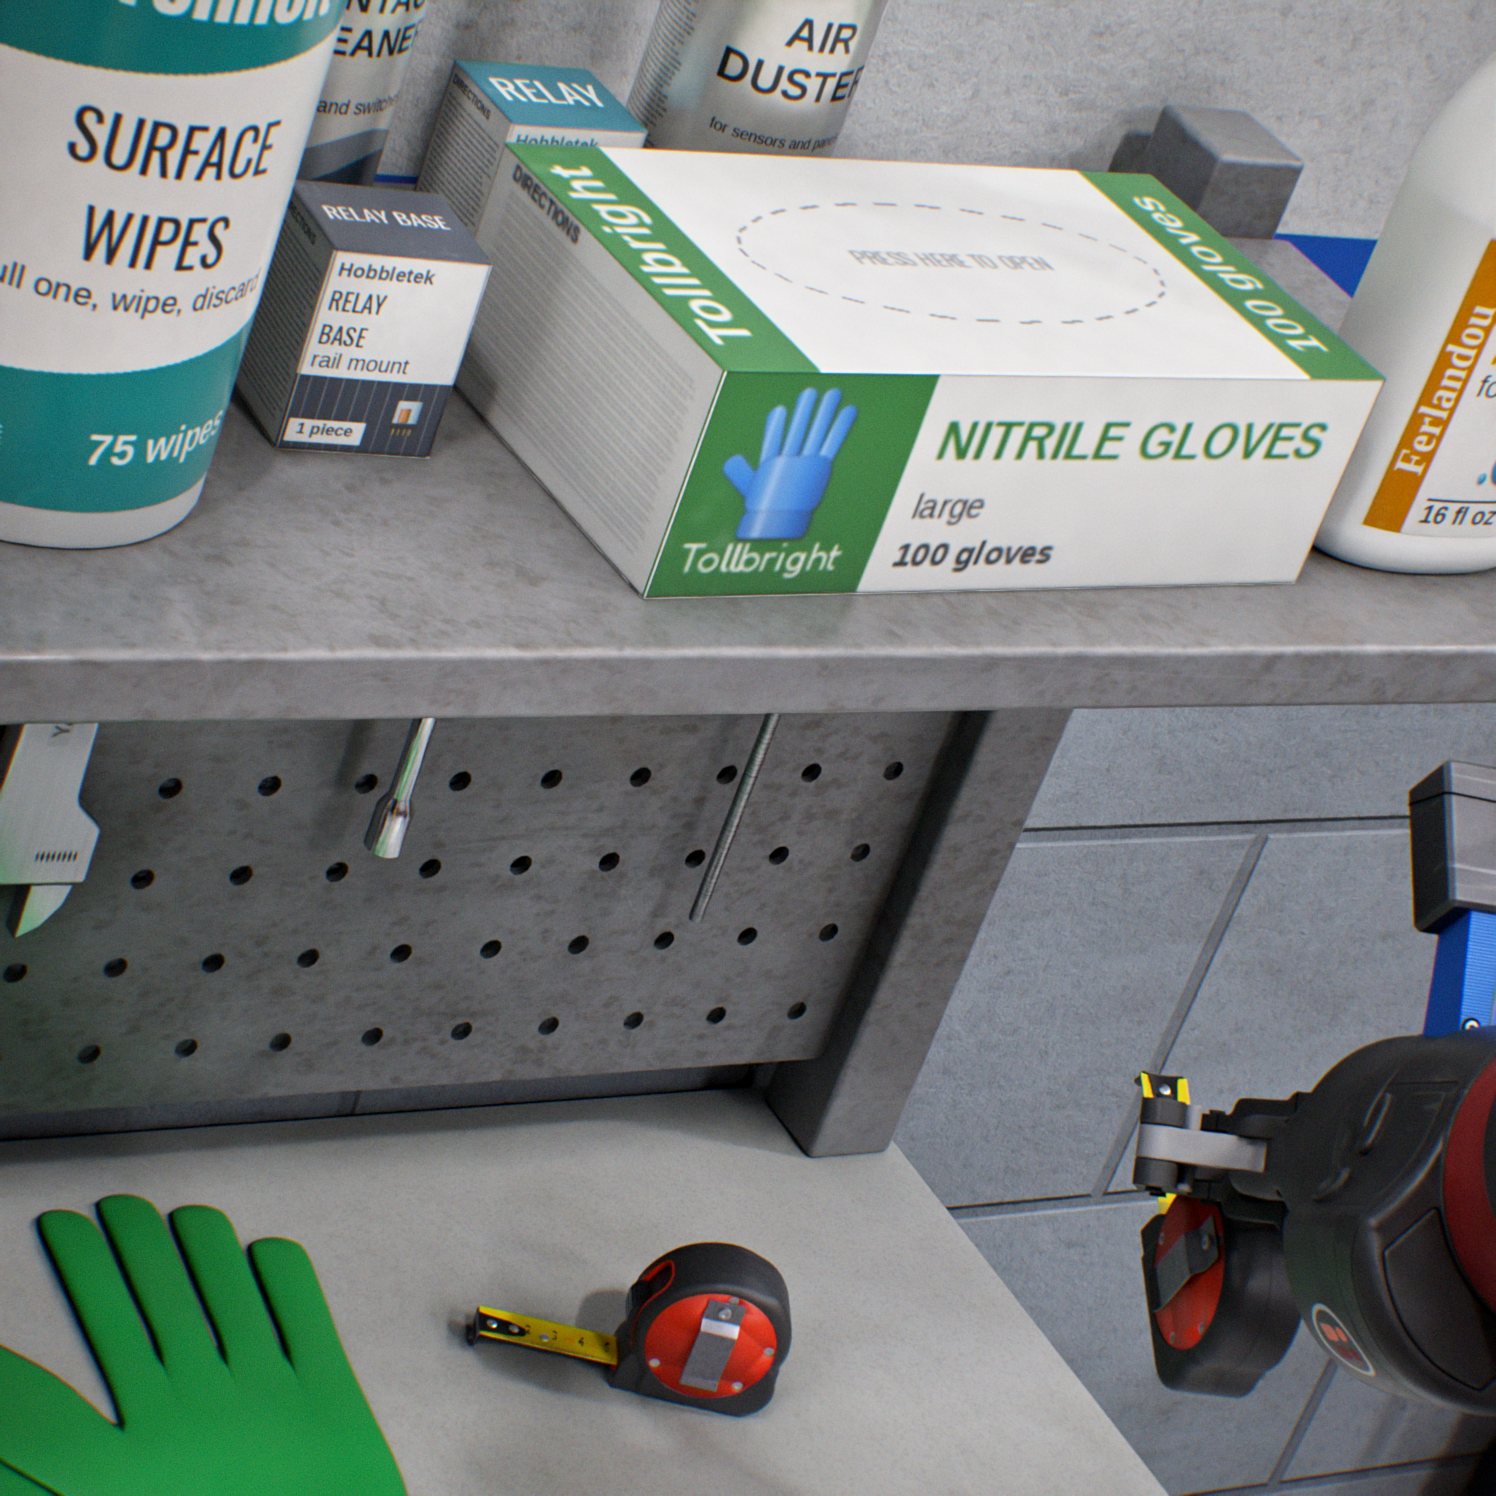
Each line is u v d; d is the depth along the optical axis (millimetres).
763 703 1190
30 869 1453
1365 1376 1115
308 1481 1483
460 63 1289
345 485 1181
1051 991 1844
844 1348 1647
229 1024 1564
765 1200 1711
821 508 1195
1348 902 1907
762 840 1642
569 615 1160
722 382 1147
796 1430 1597
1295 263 1546
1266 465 1282
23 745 1420
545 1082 1724
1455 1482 2242
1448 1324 1080
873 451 1192
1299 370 1271
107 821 1478
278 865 1529
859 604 1219
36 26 1029
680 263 1193
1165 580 1289
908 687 1214
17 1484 1436
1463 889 1148
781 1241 1692
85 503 1097
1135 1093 1915
